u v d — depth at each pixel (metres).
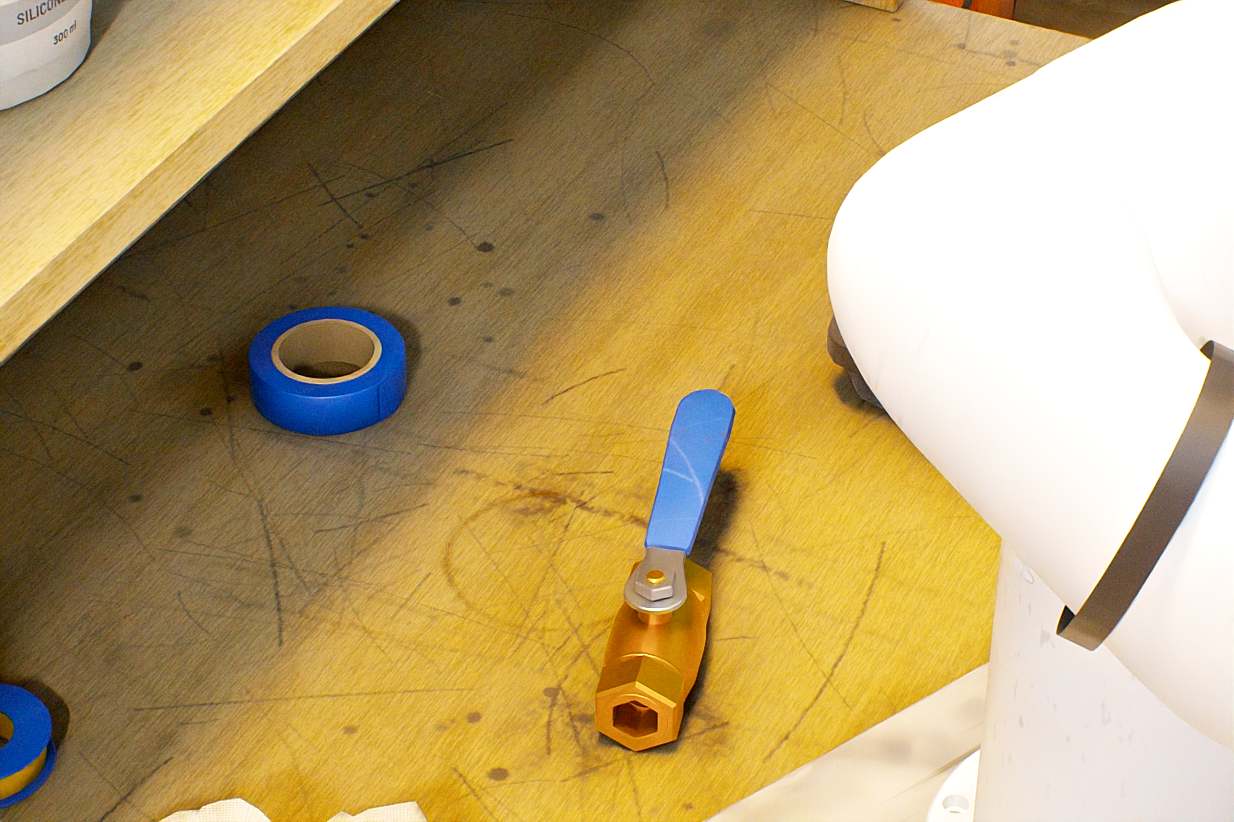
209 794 1.053
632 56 1.448
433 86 1.425
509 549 1.159
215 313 1.280
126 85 0.923
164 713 1.085
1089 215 0.761
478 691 1.096
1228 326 0.794
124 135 0.901
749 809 1.031
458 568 1.150
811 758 1.069
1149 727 0.908
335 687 1.097
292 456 1.203
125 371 1.247
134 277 1.301
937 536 1.166
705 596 1.101
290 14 0.958
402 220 1.336
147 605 1.132
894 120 1.403
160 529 1.167
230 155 1.378
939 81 1.431
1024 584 0.910
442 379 1.244
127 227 0.883
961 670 1.105
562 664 1.107
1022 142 0.775
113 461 1.200
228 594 1.137
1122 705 0.905
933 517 1.175
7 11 0.889
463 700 1.092
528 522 1.172
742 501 1.182
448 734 1.078
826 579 1.146
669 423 1.221
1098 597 0.759
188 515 1.174
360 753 1.070
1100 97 0.792
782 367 1.251
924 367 0.785
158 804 1.048
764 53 1.451
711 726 1.082
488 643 1.116
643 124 1.399
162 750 1.070
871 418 1.224
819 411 1.228
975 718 1.067
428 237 1.326
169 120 0.907
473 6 1.485
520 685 1.098
